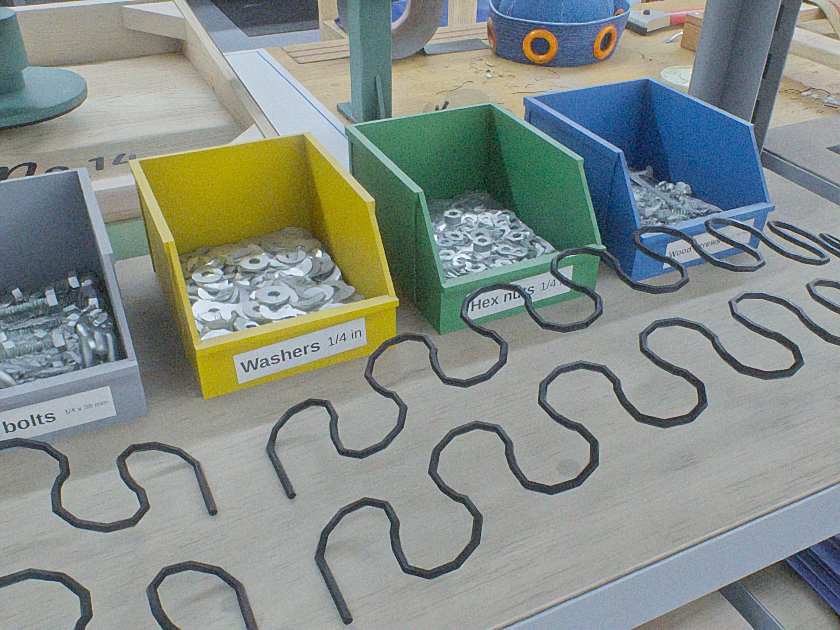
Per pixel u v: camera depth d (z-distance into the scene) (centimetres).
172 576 31.6
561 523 34.0
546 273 46.1
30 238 45.6
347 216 45.4
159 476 36.0
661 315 46.9
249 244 50.4
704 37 63.2
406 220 45.5
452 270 47.3
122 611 30.3
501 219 52.6
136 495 35.0
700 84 65.6
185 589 31.1
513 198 54.4
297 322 40.1
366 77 95.0
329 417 39.3
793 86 115.3
